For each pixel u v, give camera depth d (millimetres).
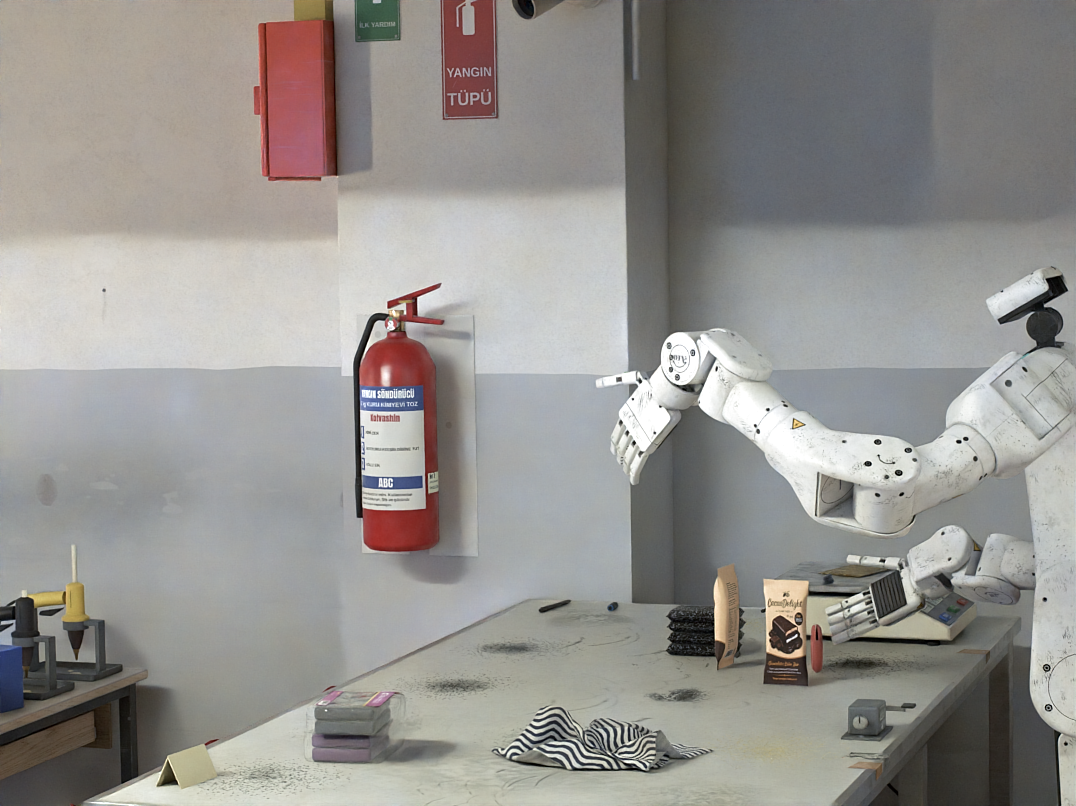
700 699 4233
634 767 3717
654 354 5428
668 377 3788
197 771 3688
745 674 4448
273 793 3608
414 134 5364
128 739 5870
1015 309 3881
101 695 5693
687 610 4631
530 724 3801
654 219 5419
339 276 5445
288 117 5399
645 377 3876
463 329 5360
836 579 4809
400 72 5364
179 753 3672
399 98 5369
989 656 4631
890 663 4530
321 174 5384
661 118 5461
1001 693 4966
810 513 3638
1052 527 3888
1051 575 3841
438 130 5347
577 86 5243
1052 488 3883
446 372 5379
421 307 5389
